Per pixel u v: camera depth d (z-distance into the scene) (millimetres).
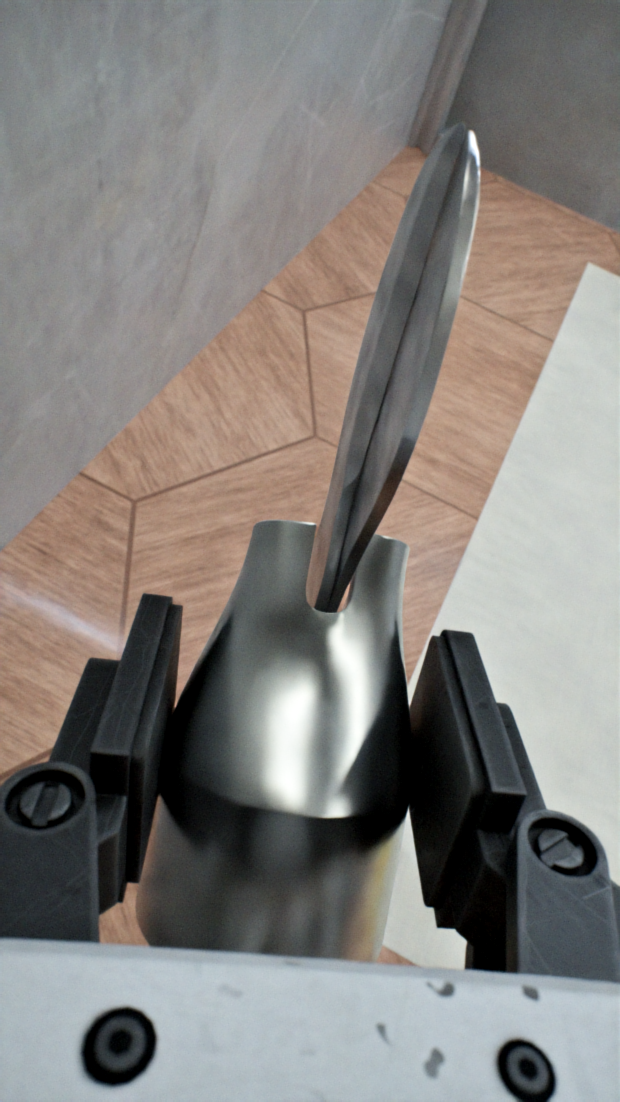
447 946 365
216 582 457
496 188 861
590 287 776
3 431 377
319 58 516
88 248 367
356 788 119
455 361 647
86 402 444
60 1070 54
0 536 427
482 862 101
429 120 849
